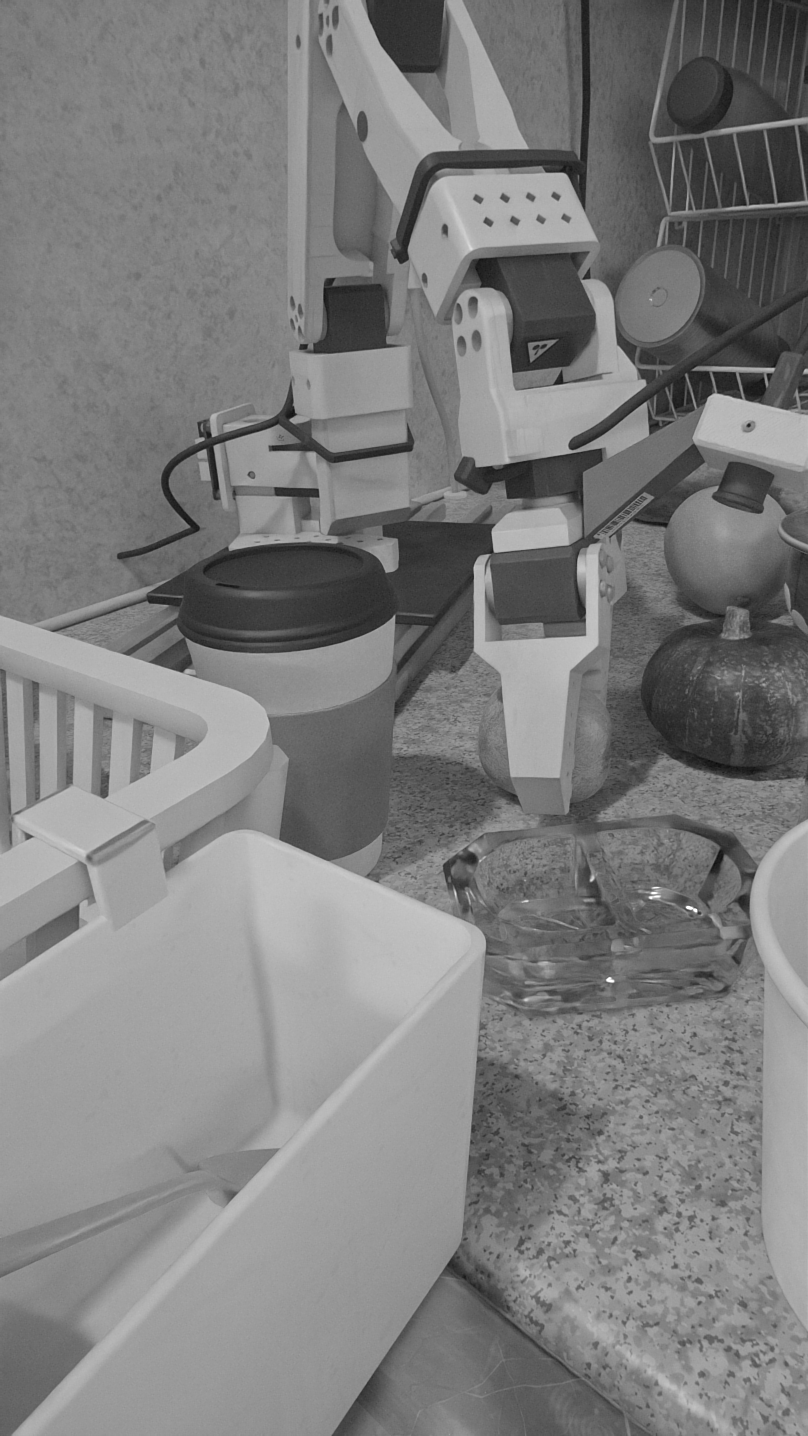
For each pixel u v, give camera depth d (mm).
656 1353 173
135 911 170
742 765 345
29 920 158
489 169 314
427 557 504
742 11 952
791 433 272
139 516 568
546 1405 166
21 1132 160
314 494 489
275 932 194
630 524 673
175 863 320
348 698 261
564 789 302
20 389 493
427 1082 150
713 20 915
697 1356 172
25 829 171
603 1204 199
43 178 474
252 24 540
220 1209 198
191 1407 118
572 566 293
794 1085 153
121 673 238
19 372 490
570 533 295
